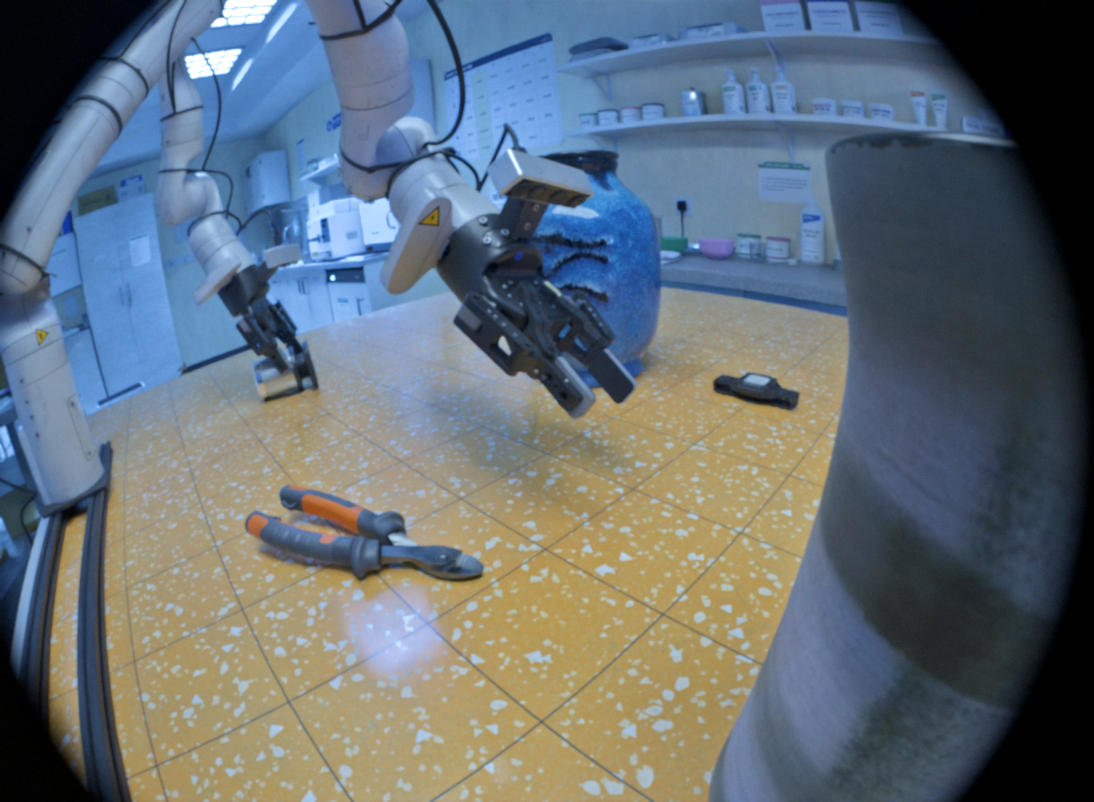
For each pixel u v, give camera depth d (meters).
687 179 1.741
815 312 0.908
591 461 0.443
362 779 0.185
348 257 2.788
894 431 0.074
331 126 3.389
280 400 0.679
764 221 1.593
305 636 0.272
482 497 0.406
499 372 0.685
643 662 0.242
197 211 0.587
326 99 3.319
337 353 0.883
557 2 1.714
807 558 0.118
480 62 2.167
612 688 0.229
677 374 0.623
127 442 0.601
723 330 0.801
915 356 0.064
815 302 1.102
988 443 0.051
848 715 0.083
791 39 1.062
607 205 0.502
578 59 1.621
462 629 0.277
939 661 0.061
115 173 3.356
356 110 0.353
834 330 0.782
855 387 0.092
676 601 0.280
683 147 1.689
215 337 4.830
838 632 0.091
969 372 0.052
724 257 1.479
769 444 0.438
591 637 0.263
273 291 3.799
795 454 0.416
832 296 1.029
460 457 0.472
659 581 0.298
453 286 0.380
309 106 3.551
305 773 0.184
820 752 0.091
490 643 0.266
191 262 4.377
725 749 0.164
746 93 1.326
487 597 0.301
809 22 1.091
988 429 0.051
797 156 1.392
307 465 0.483
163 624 0.271
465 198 0.377
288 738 0.203
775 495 0.364
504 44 2.018
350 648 0.264
